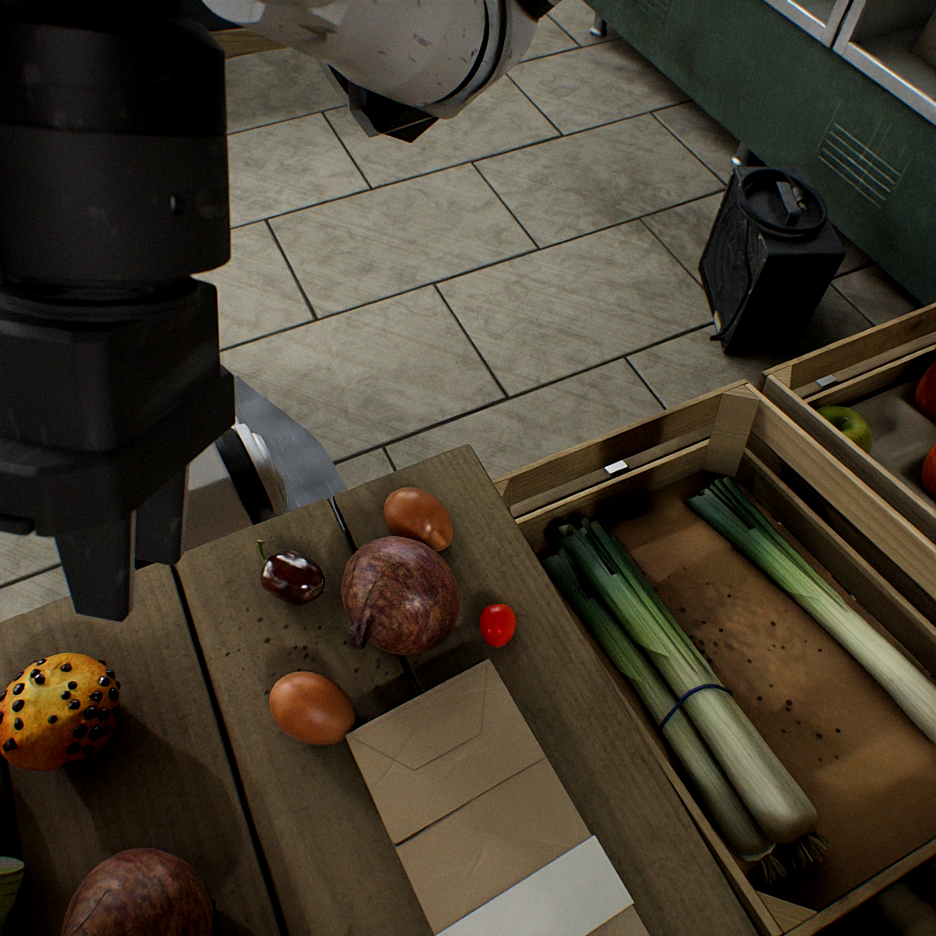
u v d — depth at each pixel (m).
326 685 0.481
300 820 0.471
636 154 2.173
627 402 1.672
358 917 0.443
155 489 0.267
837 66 1.706
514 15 0.394
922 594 0.663
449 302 1.833
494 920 0.420
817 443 0.682
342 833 0.467
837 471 0.664
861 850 0.561
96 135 0.204
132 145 0.210
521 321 1.803
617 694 0.519
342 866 0.457
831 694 0.643
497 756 0.468
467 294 1.849
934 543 0.630
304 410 1.644
